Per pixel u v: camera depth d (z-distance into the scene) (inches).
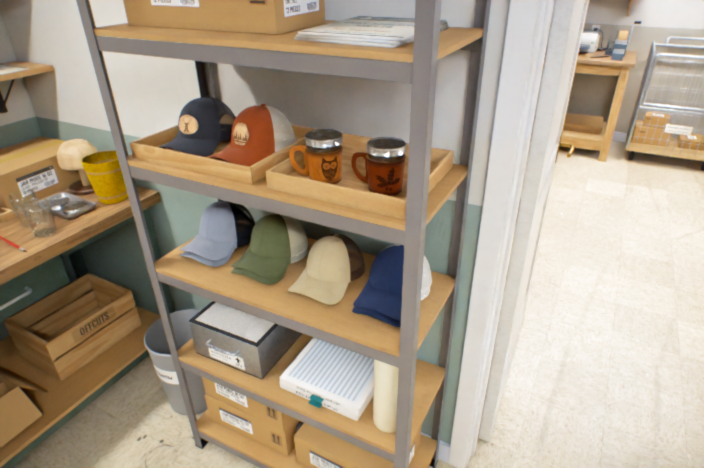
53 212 70.97
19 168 71.91
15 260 60.66
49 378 78.77
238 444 72.80
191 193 74.82
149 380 90.11
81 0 45.34
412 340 45.40
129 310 88.68
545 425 80.77
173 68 64.98
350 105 55.16
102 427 81.18
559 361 93.33
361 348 49.37
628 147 177.84
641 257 124.52
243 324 64.96
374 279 52.59
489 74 46.67
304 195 44.79
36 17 73.09
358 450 65.27
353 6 49.81
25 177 72.89
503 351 68.20
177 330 85.29
